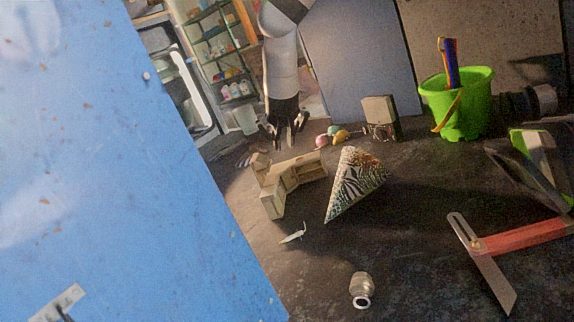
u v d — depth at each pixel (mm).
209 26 5980
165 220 345
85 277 282
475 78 811
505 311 366
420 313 430
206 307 378
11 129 244
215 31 5317
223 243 400
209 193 388
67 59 277
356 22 1007
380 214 667
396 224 619
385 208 678
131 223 318
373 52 1027
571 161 369
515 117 720
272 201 792
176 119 359
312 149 1141
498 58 814
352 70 1109
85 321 279
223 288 397
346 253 602
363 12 976
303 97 4495
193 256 368
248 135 1651
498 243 453
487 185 608
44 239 259
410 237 572
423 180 713
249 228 822
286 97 661
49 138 266
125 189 315
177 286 351
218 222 396
